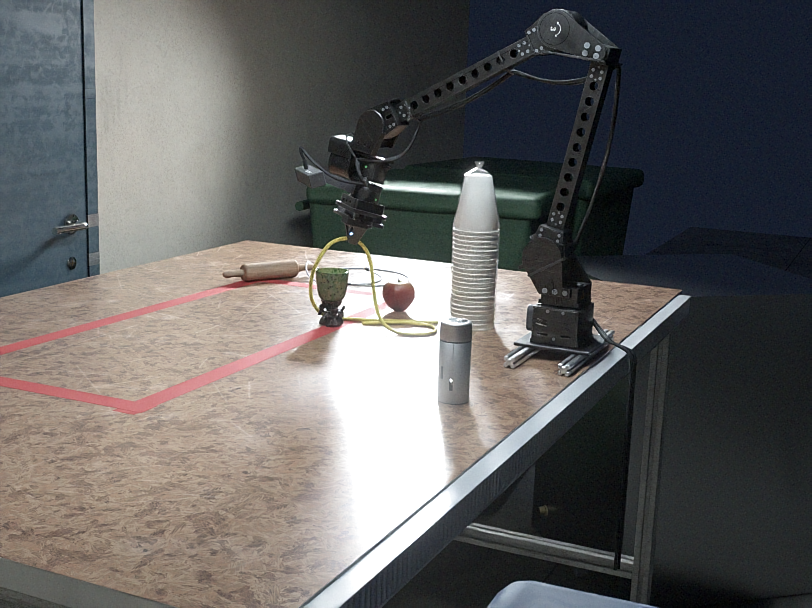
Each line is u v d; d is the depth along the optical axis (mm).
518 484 3875
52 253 2728
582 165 1934
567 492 3238
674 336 2815
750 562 3032
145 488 1323
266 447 1477
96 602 1084
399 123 2068
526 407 1691
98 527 1209
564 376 1868
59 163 2713
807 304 2905
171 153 3113
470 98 2042
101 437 1493
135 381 1754
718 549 2993
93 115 2799
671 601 2987
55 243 2734
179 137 3137
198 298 2369
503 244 3312
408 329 2160
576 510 3180
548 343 1970
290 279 2609
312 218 3499
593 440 3060
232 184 3408
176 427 1544
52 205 2708
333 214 3468
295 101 3688
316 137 3844
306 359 1918
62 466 1383
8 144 2554
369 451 1476
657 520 2919
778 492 3007
